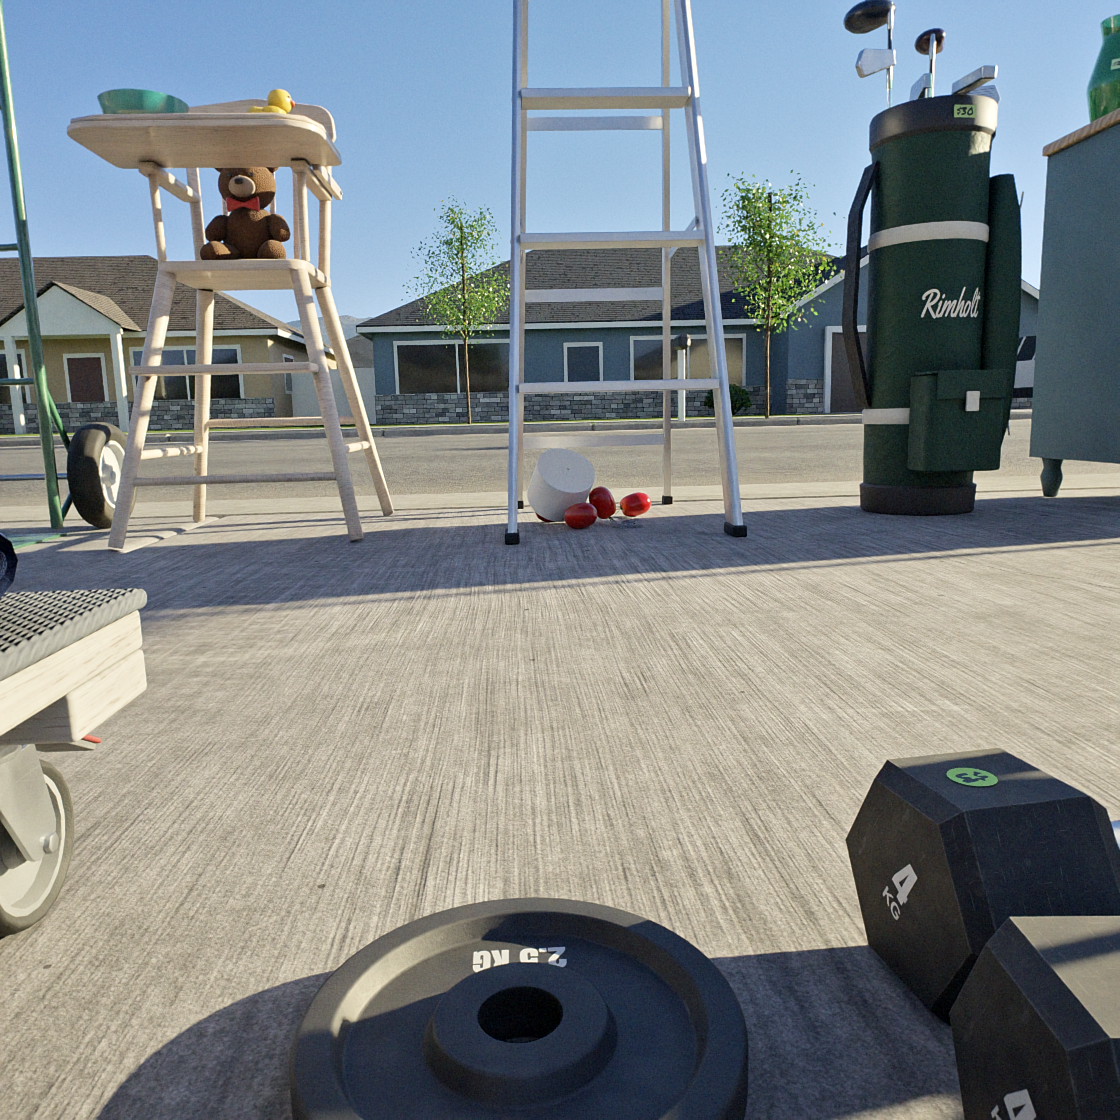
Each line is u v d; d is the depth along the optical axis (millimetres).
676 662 866
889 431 1972
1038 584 1192
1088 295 2064
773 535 1718
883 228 1930
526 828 526
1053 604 1072
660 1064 315
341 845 511
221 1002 375
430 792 580
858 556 1452
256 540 1840
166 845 517
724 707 731
